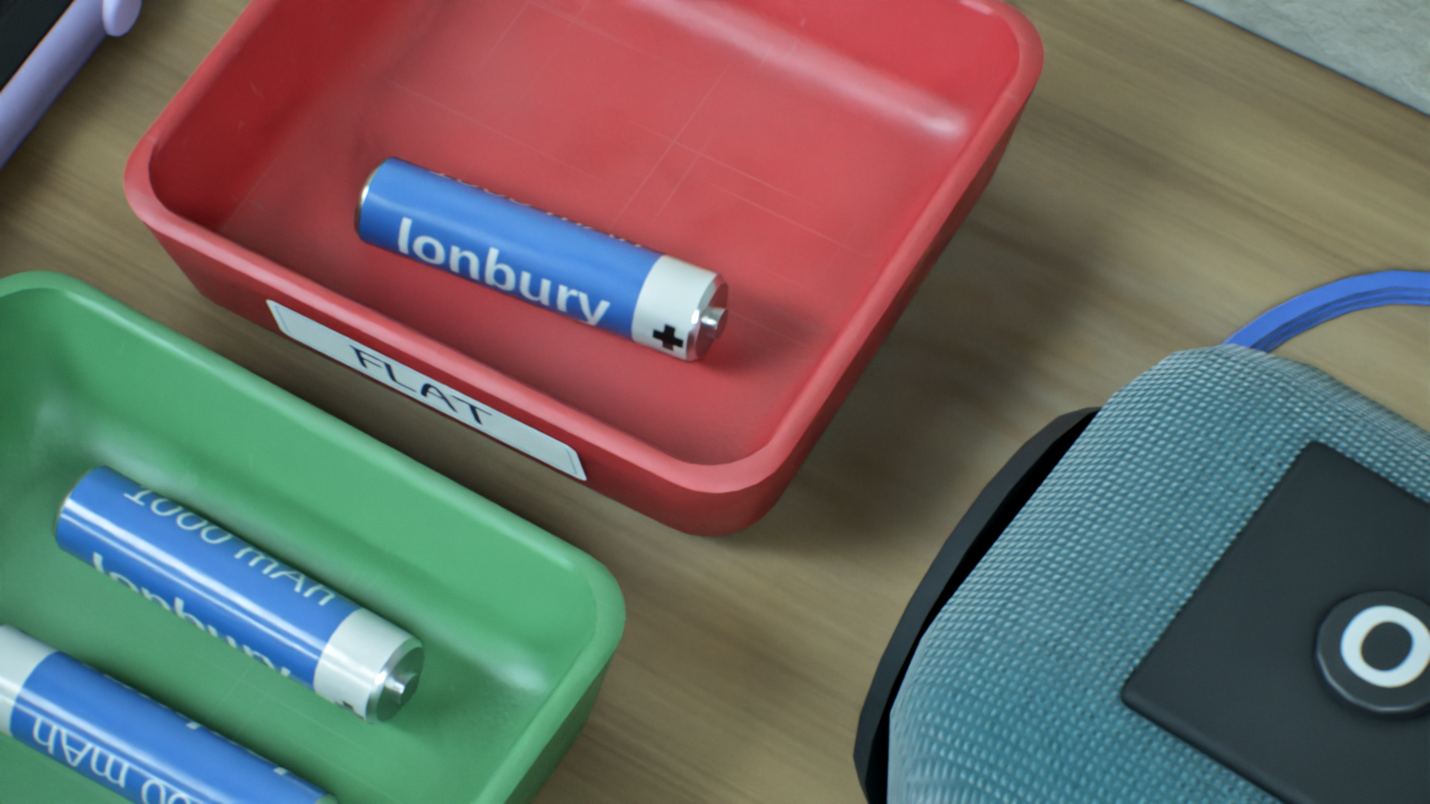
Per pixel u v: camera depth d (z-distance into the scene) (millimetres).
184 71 479
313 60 467
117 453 446
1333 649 357
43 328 441
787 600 439
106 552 430
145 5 484
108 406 446
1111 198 467
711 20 476
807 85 472
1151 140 471
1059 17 481
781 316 456
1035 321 458
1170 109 474
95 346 439
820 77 472
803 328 455
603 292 446
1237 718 355
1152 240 464
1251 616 361
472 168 467
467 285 458
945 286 461
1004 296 460
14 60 469
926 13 460
